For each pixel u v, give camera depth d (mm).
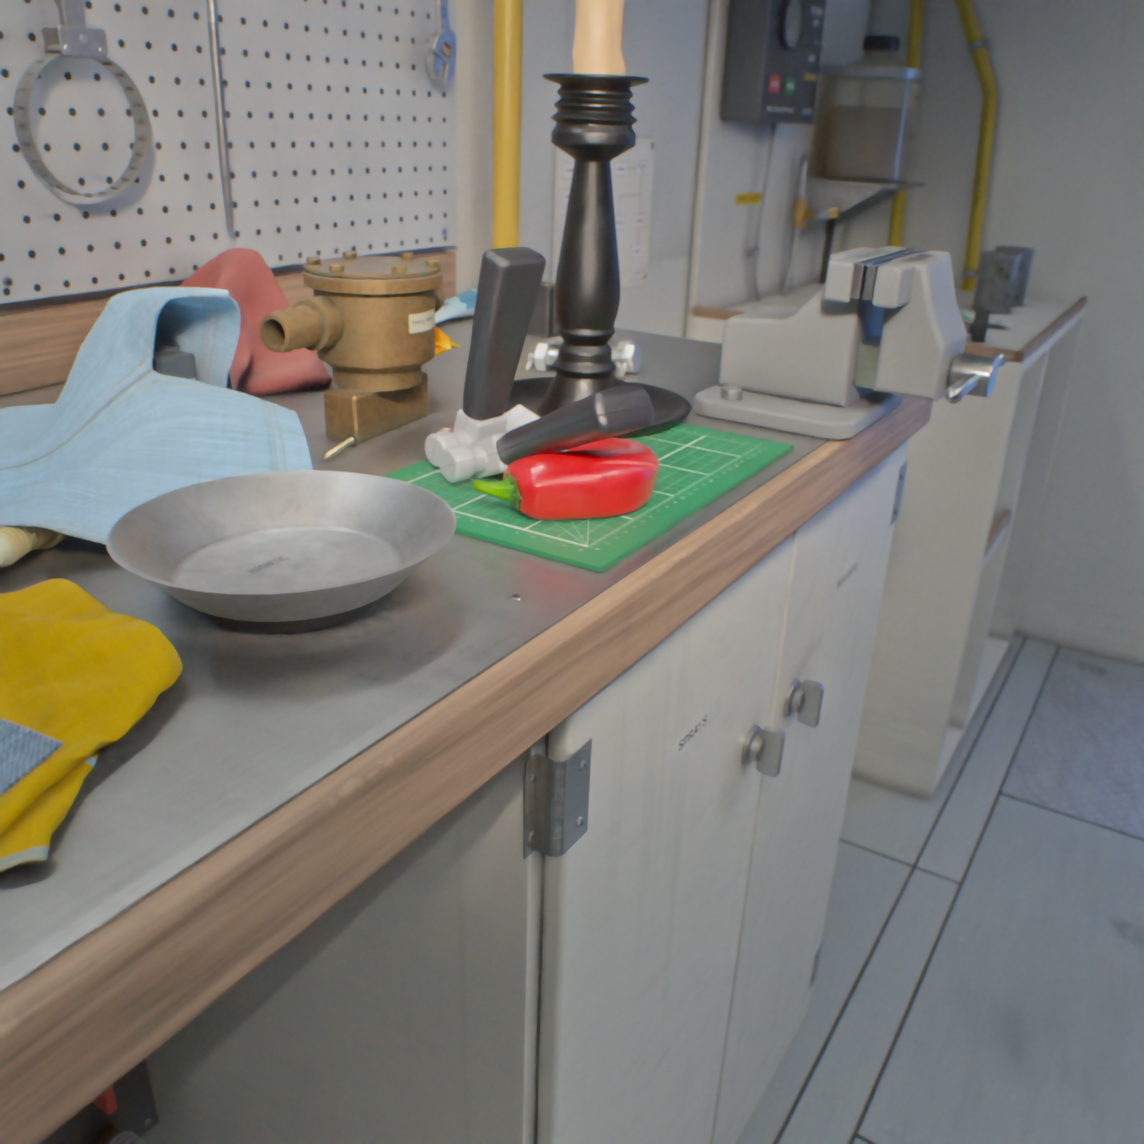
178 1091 890
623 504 579
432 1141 694
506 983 592
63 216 794
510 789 536
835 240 2342
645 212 1596
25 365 800
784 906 1028
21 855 299
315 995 710
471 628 459
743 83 1666
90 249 820
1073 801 1885
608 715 549
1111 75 2041
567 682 468
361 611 464
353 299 669
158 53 826
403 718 389
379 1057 693
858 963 1500
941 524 1695
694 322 1809
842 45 2094
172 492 498
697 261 1768
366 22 1006
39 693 368
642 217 1592
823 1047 1363
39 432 660
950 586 1721
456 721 396
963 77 2184
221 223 921
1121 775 1967
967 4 2094
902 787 1894
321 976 697
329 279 662
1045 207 2185
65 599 439
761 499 633
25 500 503
